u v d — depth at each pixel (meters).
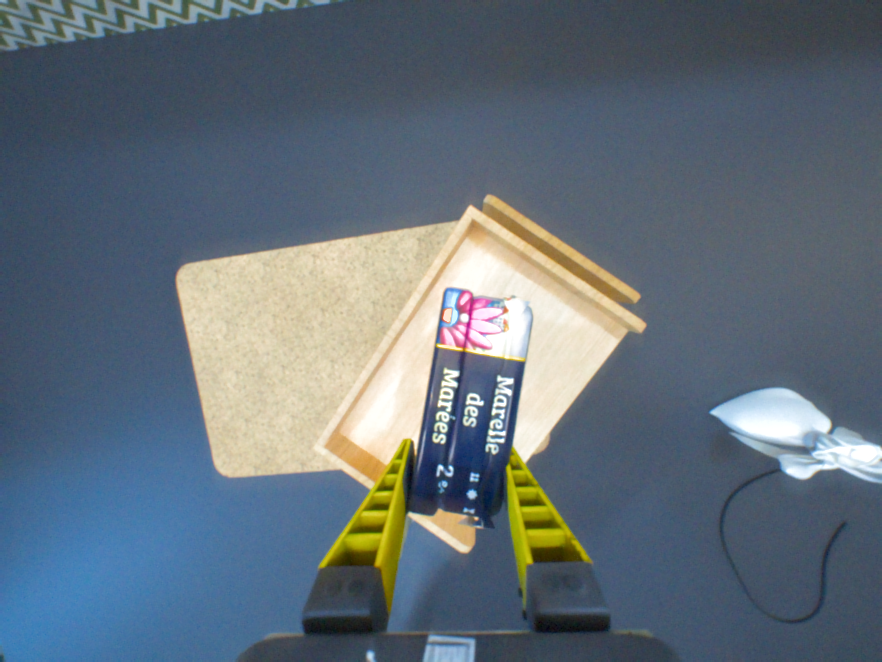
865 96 0.391
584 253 0.442
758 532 0.458
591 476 0.473
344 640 0.078
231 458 0.525
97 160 0.498
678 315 0.438
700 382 0.444
